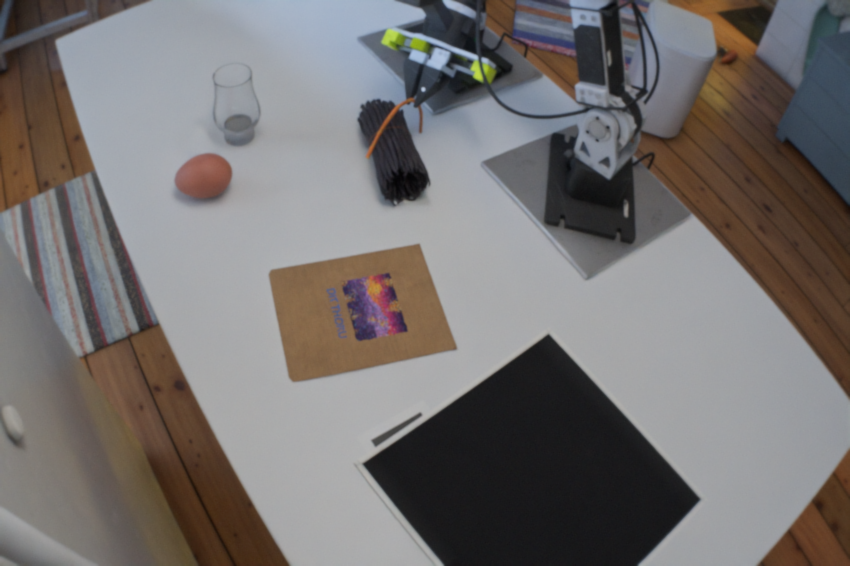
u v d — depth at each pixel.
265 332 0.736
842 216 2.056
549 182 0.891
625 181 0.835
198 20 1.077
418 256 0.816
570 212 0.864
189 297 0.751
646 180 0.931
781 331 0.812
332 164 0.893
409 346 0.743
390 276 0.796
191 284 0.761
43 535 0.246
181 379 1.460
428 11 0.777
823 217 2.032
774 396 0.751
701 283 0.843
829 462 0.700
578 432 0.700
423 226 0.846
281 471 0.646
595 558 0.619
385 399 0.705
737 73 2.482
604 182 0.842
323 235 0.822
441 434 0.685
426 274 0.803
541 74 1.050
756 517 0.655
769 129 2.279
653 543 0.631
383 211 0.854
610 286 0.823
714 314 0.816
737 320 0.814
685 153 2.103
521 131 0.972
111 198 0.824
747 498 0.669
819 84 1.946
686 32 1.870
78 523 0.506
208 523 1.278
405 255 0.815
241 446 0.656
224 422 0.669
